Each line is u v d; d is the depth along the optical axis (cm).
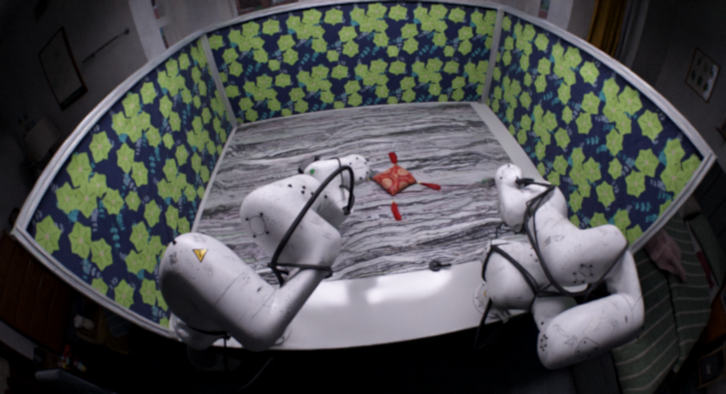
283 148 127.8
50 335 78.5
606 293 27.6
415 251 87.2
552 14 116.1
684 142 31.2
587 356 21.5
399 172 106.2
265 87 132.3
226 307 23.4
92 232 42.5
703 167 24.6
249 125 146.1
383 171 113.1
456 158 117.3
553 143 96.0
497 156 117.8
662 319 60.7
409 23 113.3
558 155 93.9
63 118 93.0
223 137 133.1
